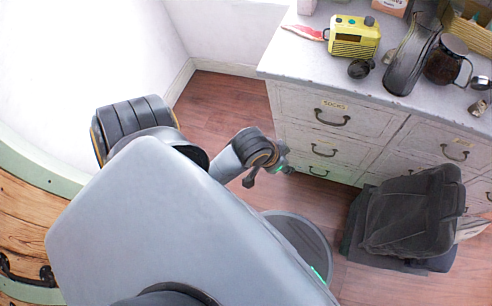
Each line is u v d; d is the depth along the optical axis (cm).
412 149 71.1
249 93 165.4
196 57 165.3
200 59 164.4
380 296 111.5
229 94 166.0
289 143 98.0
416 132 62.2
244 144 43.9
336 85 54.2
